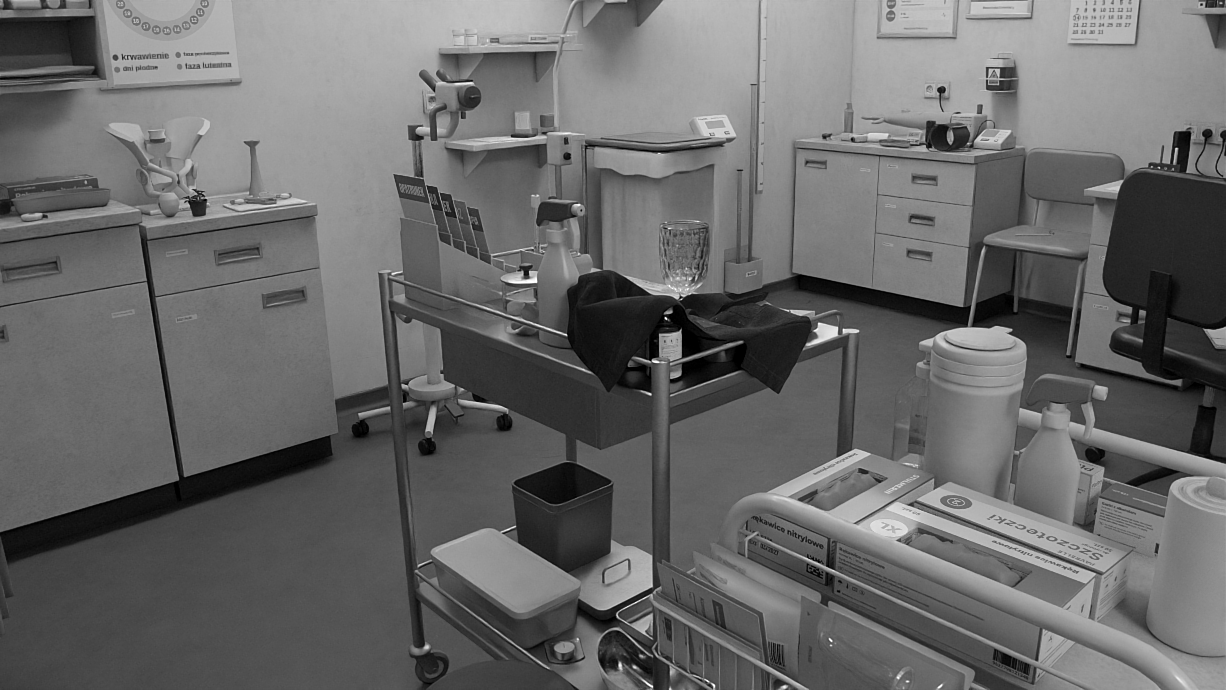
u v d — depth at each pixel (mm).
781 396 3659
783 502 1109
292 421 3003
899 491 1223
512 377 1563
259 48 3072
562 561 1983
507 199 3849
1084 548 1075
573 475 2145
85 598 2364
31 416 2481
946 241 4430
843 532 1047
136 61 2831
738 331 1362
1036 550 1081
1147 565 1156
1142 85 4093
